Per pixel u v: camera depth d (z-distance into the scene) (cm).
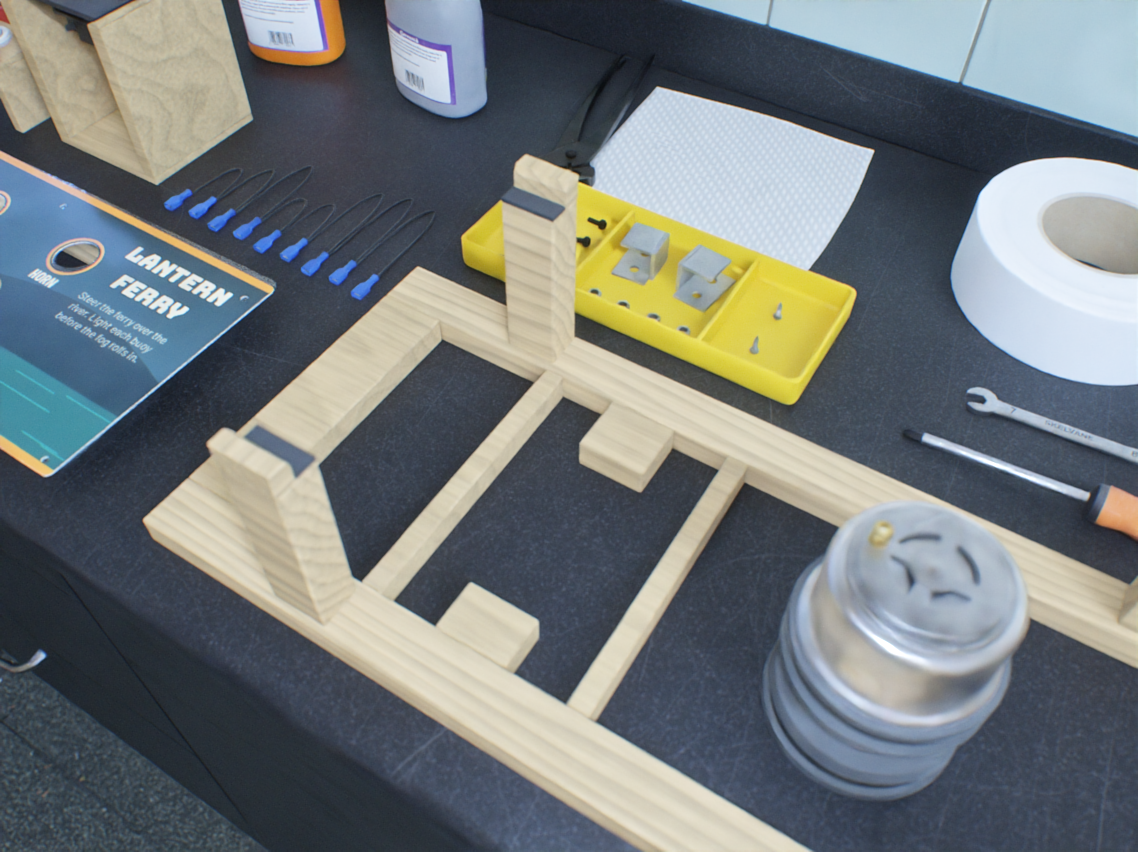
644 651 47.2
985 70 67.6
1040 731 44.7
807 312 62.1
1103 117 65.4
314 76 80.3
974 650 34.8
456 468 54.3
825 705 39.4
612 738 42.6
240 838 128.5
